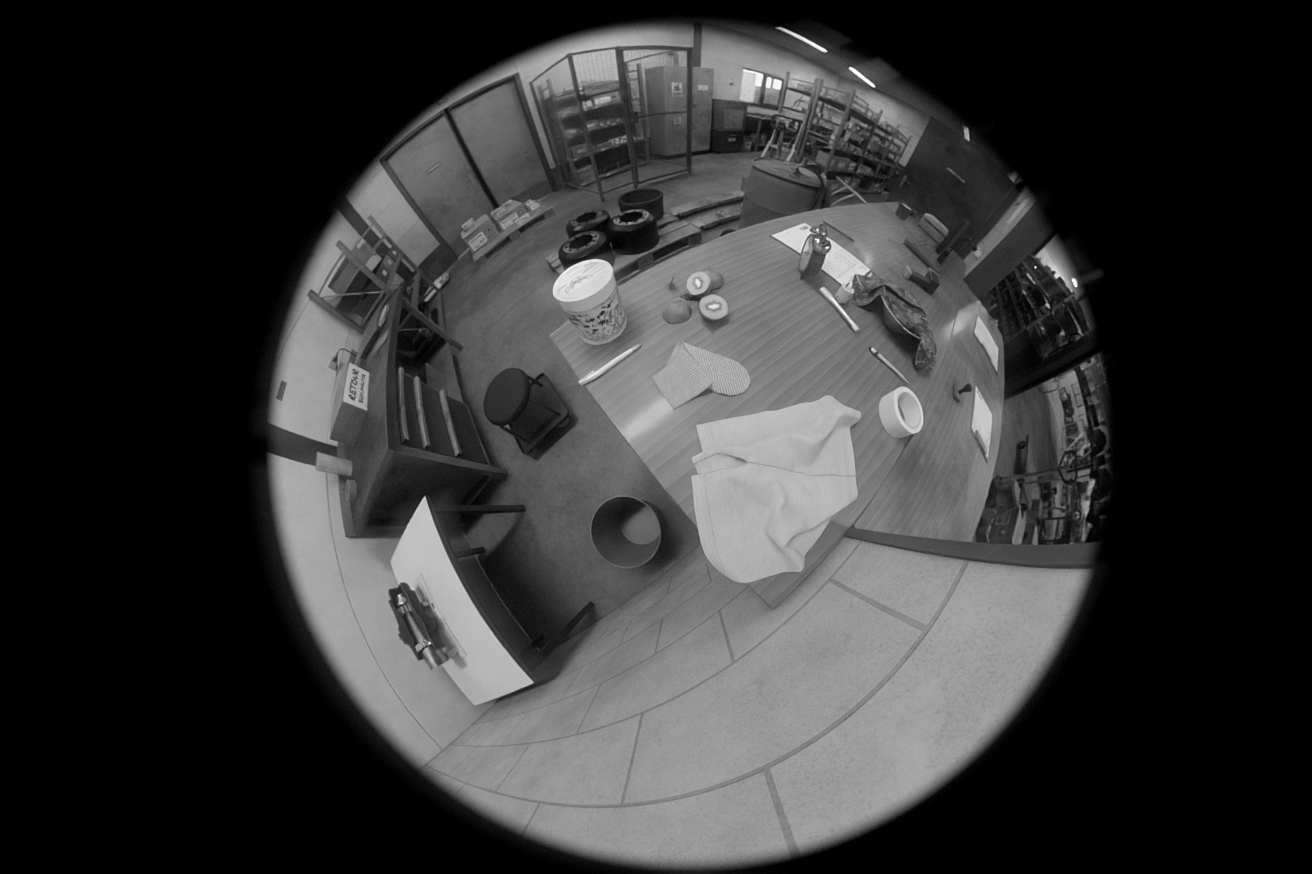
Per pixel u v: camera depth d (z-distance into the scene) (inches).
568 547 48.97
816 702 5.24
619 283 63.76
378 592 13.70
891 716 2.56
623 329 17.49
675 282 18.70
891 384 16.97
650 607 32.32
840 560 12.75
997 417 16.81
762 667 9.24
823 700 5.12
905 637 4.93
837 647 7.23
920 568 6.93
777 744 4.20
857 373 17.07
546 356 58.83
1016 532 29.90
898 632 5.40
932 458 15.61
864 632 6.82
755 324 17.77
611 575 47.91
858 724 3.14
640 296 18.35
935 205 35.62
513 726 11.03
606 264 13.00
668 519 50.65
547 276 66.20
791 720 5.06
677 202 76.31
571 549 48.89
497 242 67.67
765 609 14.28
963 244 37.44
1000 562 3.11
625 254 59.63
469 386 57.48
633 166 67.43
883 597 7.59
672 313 16.84
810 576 13.88
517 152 46.76
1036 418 59.74
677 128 69.86
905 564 7.95
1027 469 42.51
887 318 16.94
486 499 50.65
